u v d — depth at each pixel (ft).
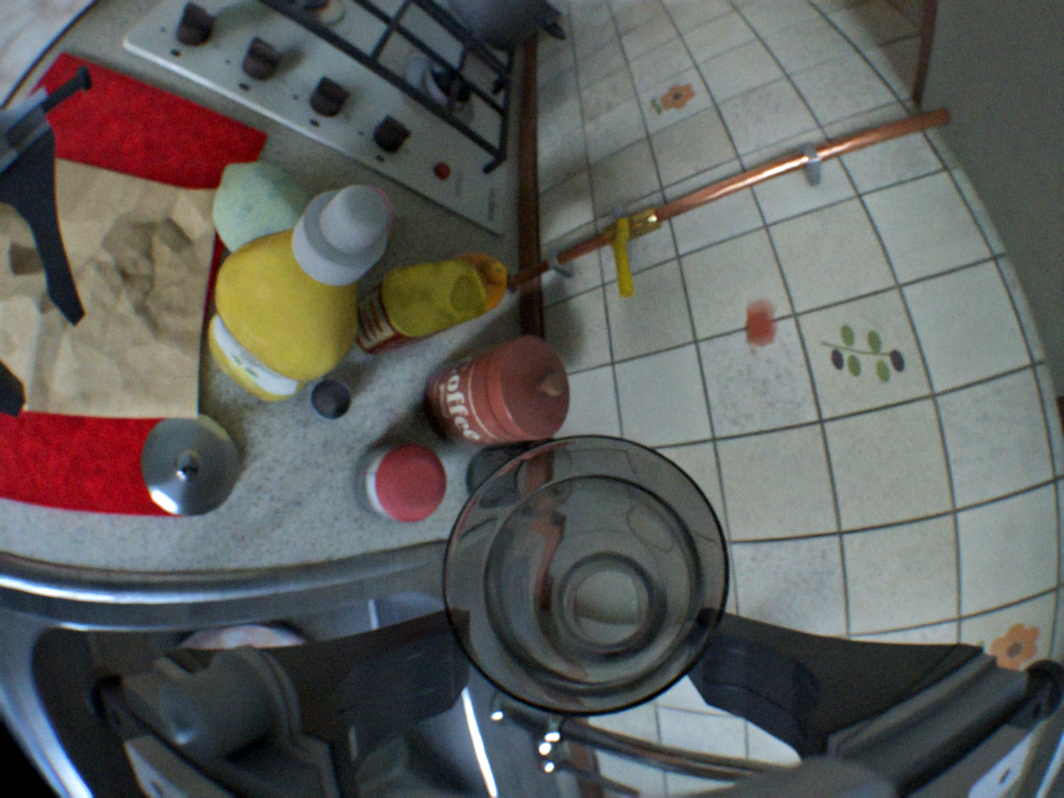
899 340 0.815
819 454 0.872
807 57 1.098
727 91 1.268
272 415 0.642
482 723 0.758
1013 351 0.628
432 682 0.211
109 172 0.297
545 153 1.792
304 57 0.780
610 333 1.337
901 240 0.848
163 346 0.431
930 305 0.781
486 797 0.627
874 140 0.830
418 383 1.043
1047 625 0.367
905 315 0.816
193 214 0.504
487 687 0.840
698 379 1.108
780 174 0.984
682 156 1.317
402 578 0.787
